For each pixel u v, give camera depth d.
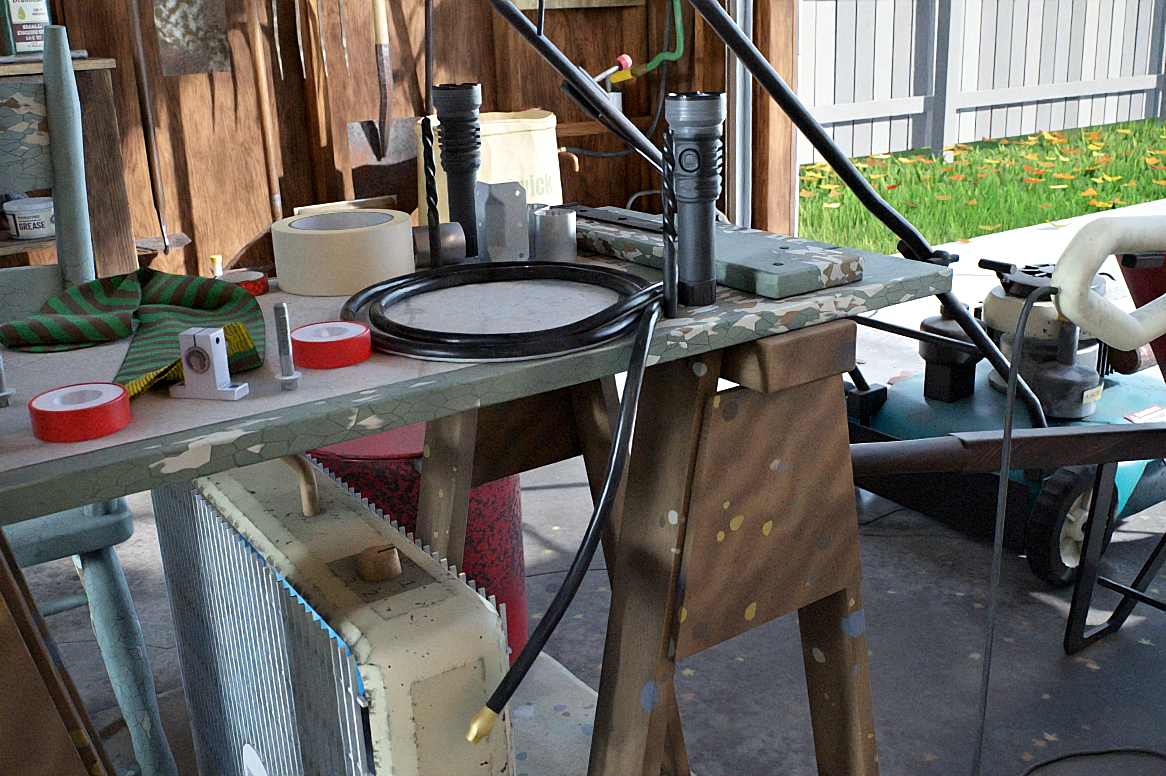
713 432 0.816
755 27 3.249
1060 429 1.404
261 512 0.865
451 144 0.958
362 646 0.692
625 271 0.918
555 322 0.778
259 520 0.855
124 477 0.565
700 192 0.776
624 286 0.836
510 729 0.757
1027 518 1.819
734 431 0.828
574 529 2.058
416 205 3.257
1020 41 6.956
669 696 0.868
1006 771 1.372
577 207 1.085
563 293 0.855
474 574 1.473
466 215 0.978
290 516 0.854
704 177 0.775
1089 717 1.466
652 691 0.858
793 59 3.277
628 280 0.843
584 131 3.582
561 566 1.924
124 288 0.836
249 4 2.843
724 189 3.631
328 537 0.817
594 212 1.055
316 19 3.049
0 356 0.638
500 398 0.681
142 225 3.012
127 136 2.937
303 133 3.195
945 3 6.368
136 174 2.972
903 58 6.420
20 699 0.587
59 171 0.939
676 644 0.846
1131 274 1.389
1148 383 2.112
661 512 0.845
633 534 0.872
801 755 1.419
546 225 0.934
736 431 0.829
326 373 0.686
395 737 0.696
